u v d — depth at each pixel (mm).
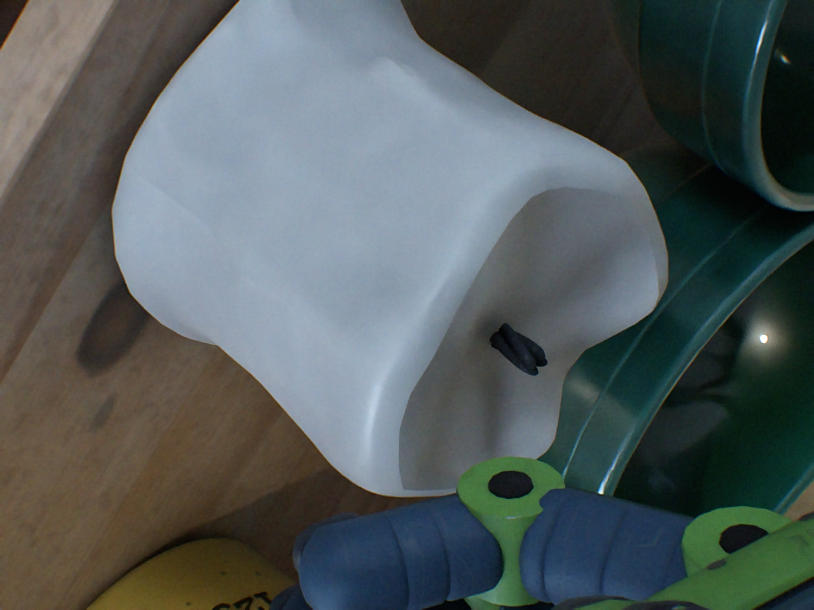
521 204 280
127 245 314
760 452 454
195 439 376
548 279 300
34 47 298
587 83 409
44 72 296
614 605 180
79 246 317
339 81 298
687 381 460
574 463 366
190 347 357
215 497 394
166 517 385
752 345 457
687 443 458
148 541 385
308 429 299
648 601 183
